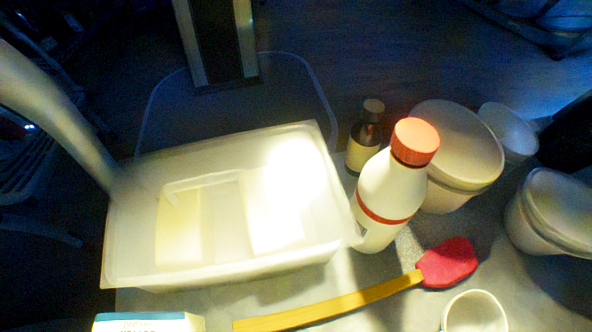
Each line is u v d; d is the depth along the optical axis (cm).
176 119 53.8
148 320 21.2
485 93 103.9
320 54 117.3
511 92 107.0
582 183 28.1
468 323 24.8
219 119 53.3
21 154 46.4
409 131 18.8
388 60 115.5
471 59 124.5
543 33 137.0
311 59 114.4
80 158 23.4
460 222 34.3
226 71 56.3
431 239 33.0
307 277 30.6
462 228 33.7
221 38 49.3
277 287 29.9
